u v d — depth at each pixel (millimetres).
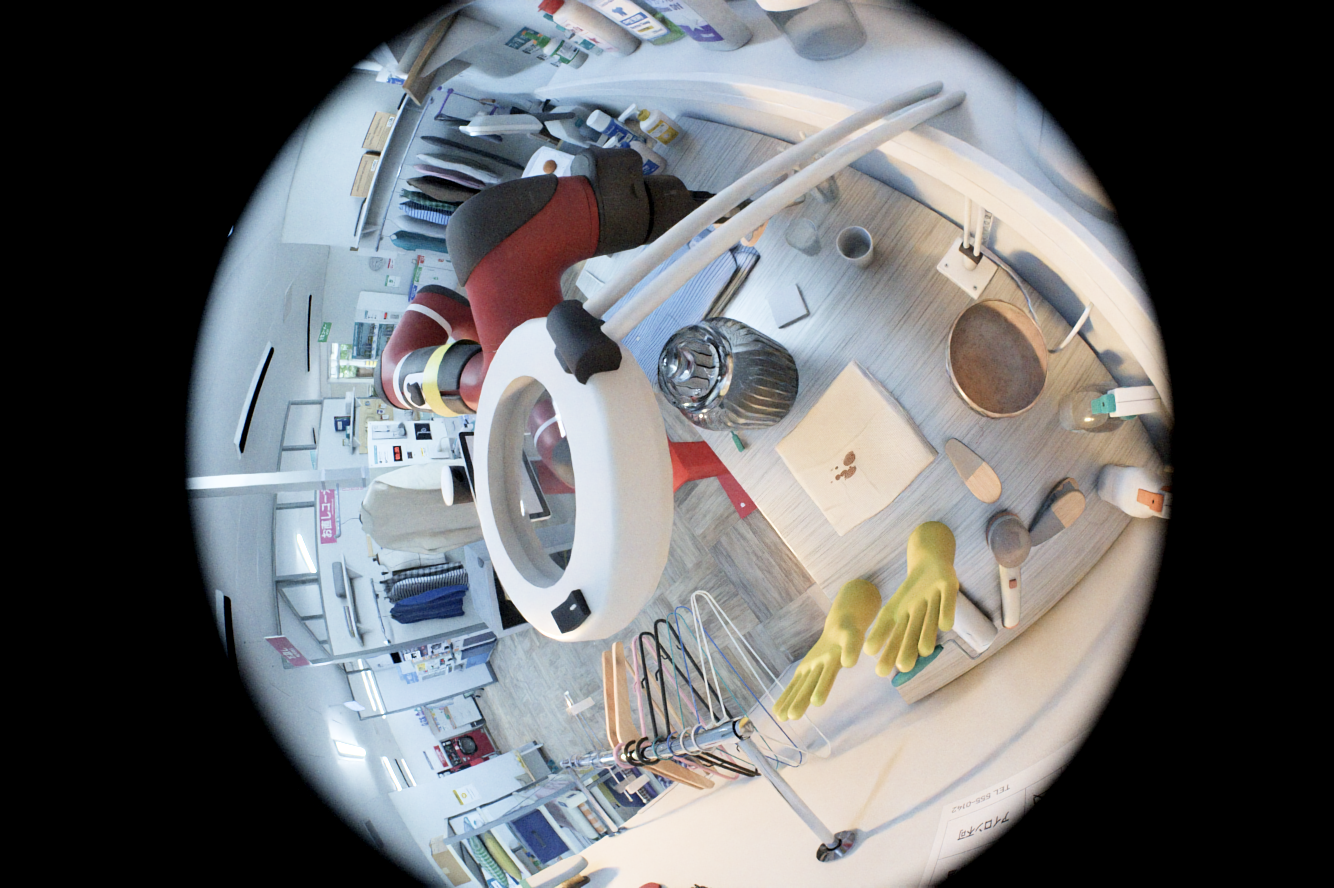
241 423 1089
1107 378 232
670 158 739
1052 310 287
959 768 222
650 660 2121
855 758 424
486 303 243
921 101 116
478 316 253
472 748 6113
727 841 373
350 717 2292
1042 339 250
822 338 546
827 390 529
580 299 2453
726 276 629
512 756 3592
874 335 488
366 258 3802
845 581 532
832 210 505
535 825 1400
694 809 562
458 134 1782
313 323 3226
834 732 572
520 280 241
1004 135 88
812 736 622
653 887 251
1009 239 284
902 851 158
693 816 528
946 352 341
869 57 126
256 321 1176
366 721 3012
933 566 319
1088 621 204
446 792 2580
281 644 915
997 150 95
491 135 1430
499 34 403
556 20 211
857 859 188
